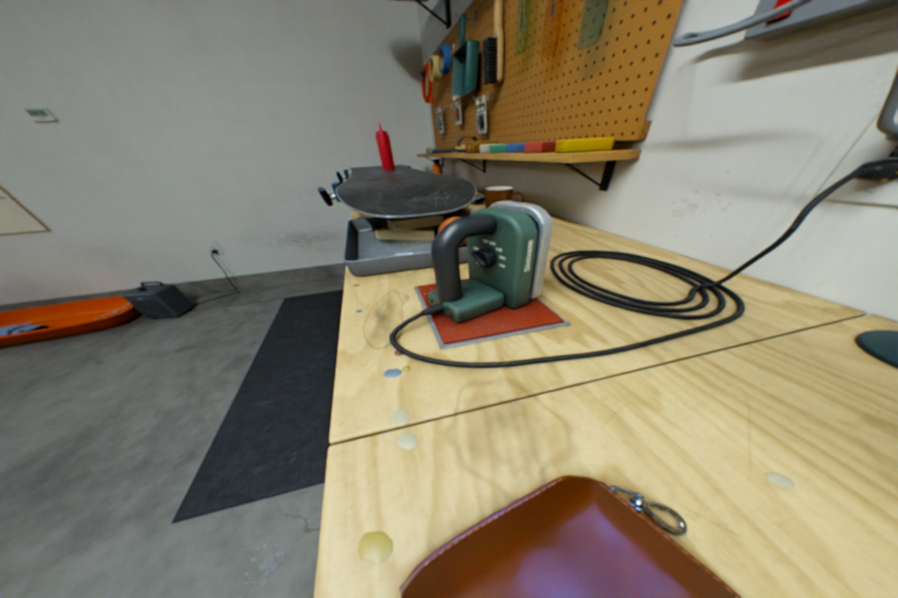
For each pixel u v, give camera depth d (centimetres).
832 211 32.9
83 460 100.6
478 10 89.0
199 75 145.9
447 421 21.6
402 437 20.5
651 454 18.6
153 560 74.3
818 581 13.0
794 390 22.7
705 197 44.9
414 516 16.1
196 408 119.5
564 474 17.8
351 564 14.3
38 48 128.0
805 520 15.1
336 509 16.6
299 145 175.5
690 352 27.3
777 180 36.6
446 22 116.8
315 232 212.1
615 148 58.1
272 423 110.5
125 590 69.3
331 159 184.6
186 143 161.5
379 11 147.5
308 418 111.9
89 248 182.2
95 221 173.9
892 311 30.7
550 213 85.5
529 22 68.7
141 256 192.7
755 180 38.6
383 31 152.6
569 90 62.5
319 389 125.6
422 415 22.2
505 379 25.2
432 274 47.3
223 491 88.6
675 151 47.3
